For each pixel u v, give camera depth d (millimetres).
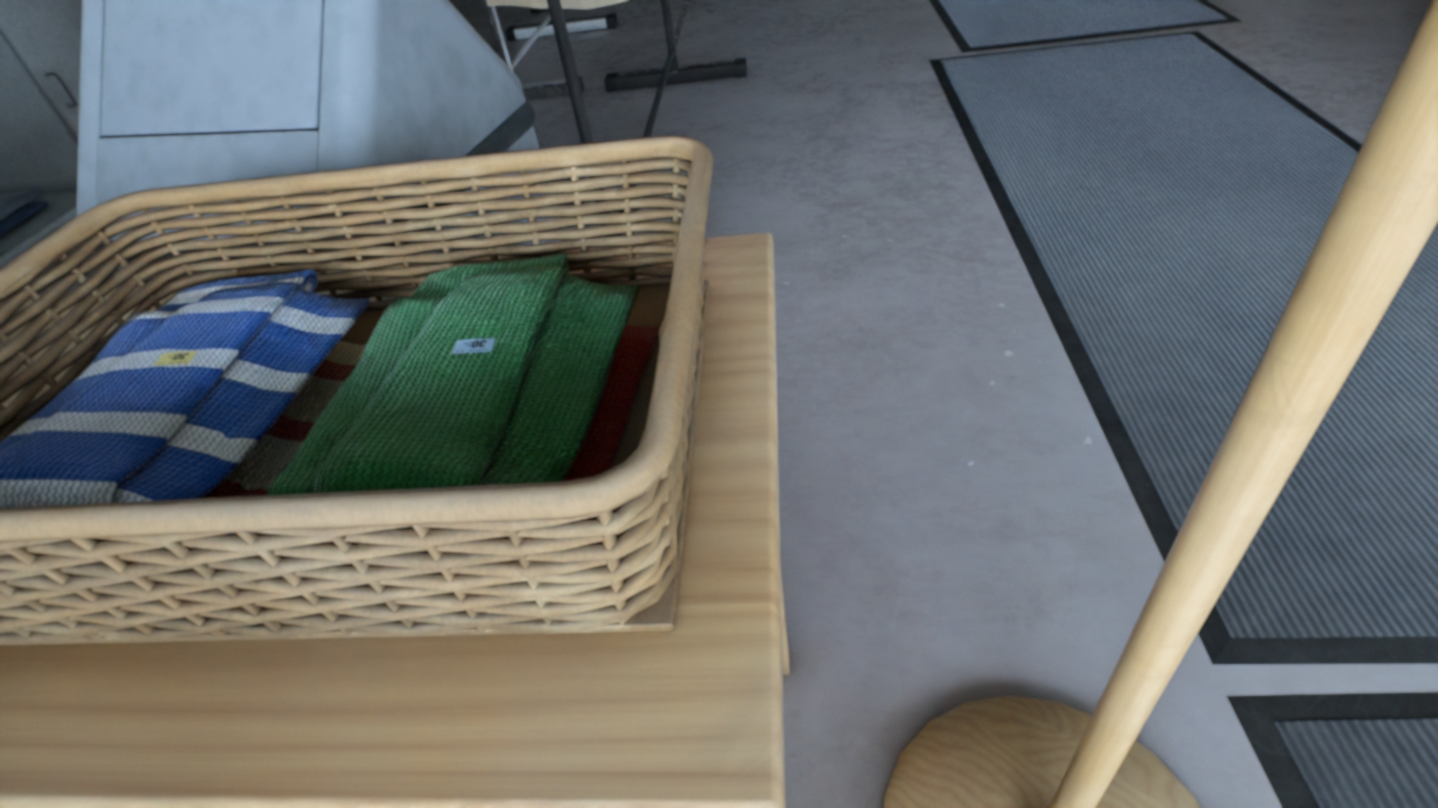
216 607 337
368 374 418
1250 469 381
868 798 862
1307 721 862
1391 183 279
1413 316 1353
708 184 439
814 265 1741
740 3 3598
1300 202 1680
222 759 318
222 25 691
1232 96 2135
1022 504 1150
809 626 1037
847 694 958
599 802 287
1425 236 290
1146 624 496
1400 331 1328
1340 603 964
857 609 1048
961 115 2277
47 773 323
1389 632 928
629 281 551
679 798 284
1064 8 2917
